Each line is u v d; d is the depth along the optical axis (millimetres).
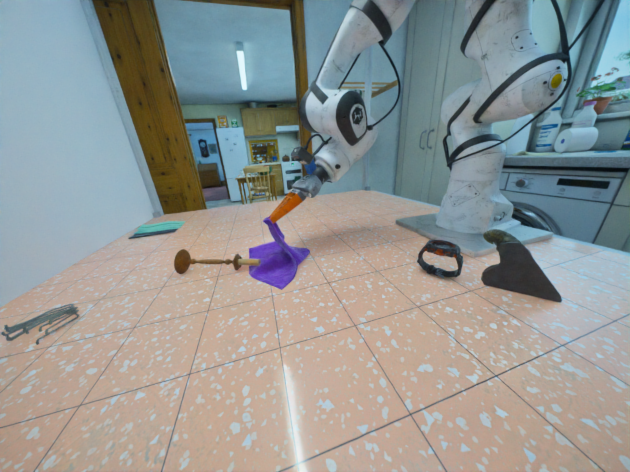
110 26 1085
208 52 2593
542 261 415
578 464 152
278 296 371
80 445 185
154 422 199
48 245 508
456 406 194
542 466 153
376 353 252
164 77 1232
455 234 538
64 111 614
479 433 174
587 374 211
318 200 1147
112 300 394
